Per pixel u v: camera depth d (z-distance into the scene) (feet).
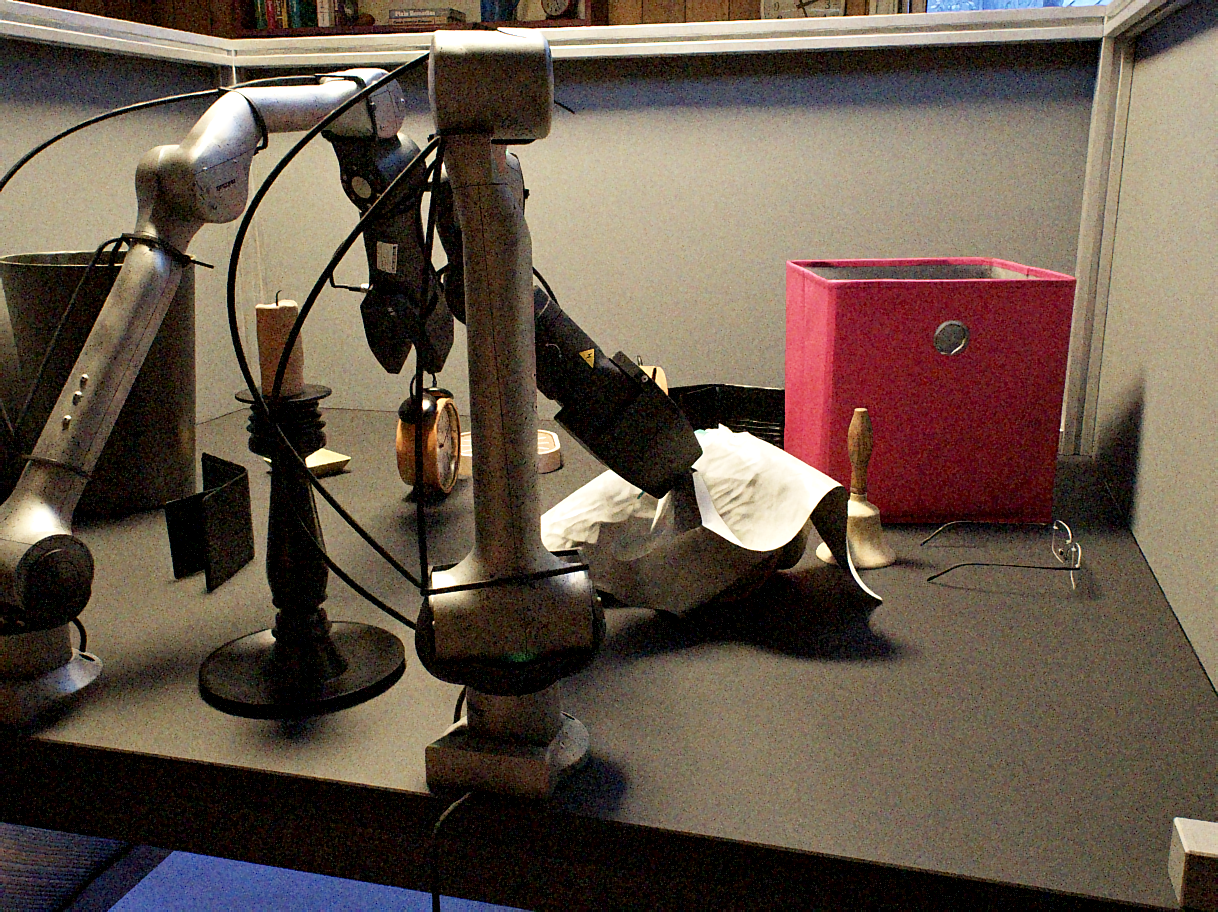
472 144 2.331
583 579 2.521
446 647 2.453
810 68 5.303
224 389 6.234
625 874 2.431
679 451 3.336
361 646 3.217
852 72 5.258
